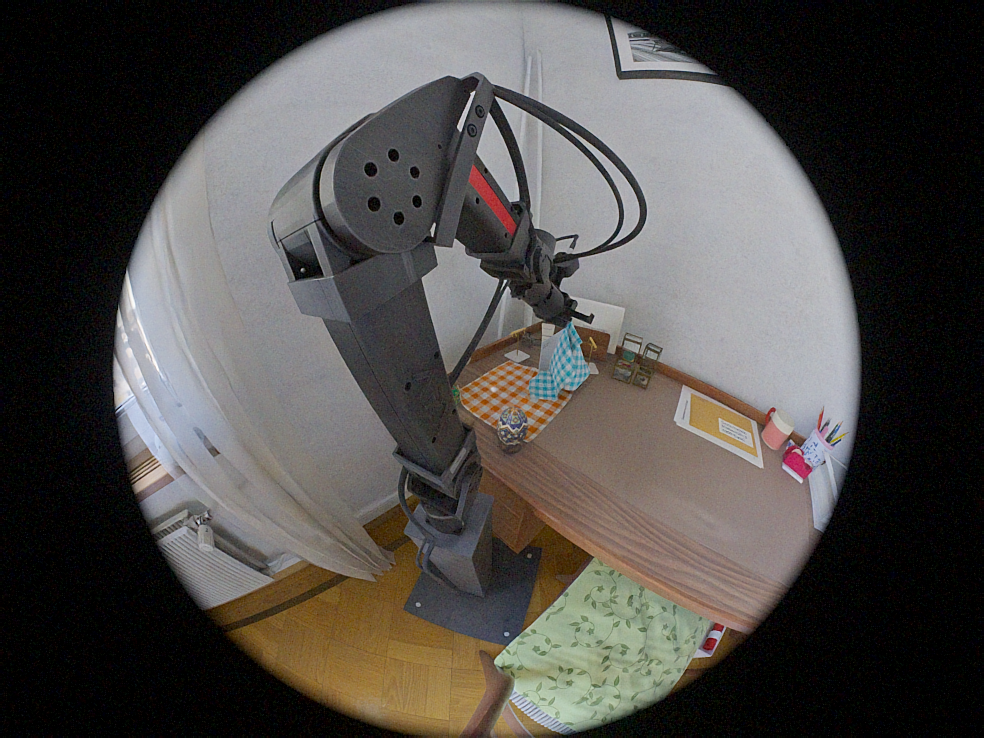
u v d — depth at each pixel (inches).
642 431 18.36
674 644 7.24
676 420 18.90
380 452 32.35
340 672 11.36
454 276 30.19
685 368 26.04
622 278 28.50
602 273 30.37
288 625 15.13
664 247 22.41
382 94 12.39
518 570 30.17
